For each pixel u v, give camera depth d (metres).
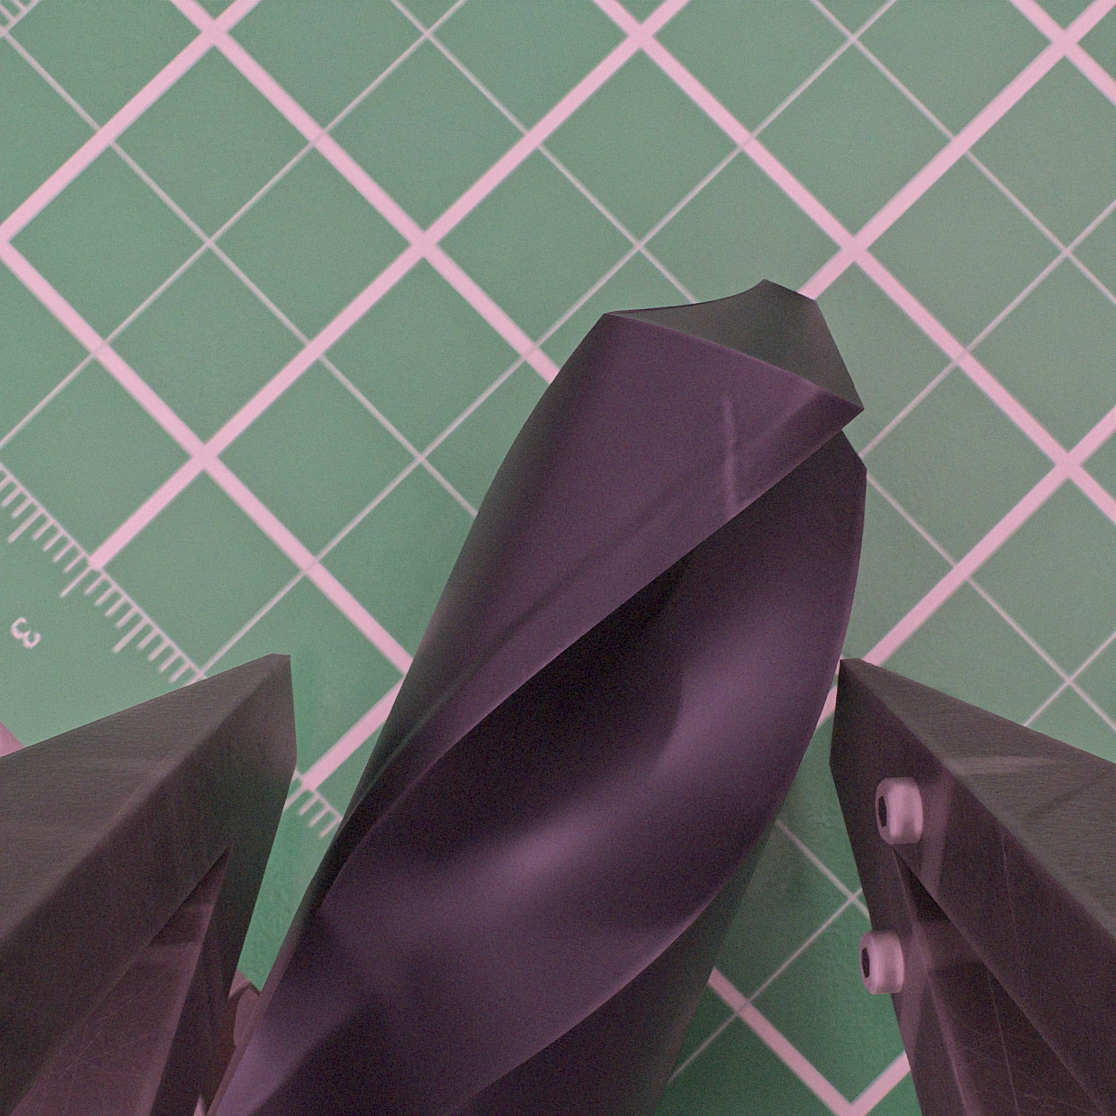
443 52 0.157
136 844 0.107
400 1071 0.126
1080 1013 0.094
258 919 0.153
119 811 0.106
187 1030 0.121
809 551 0.144
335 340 0.156
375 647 0.155
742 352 0.126
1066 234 0.157
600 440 0.128
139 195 0.156
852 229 0.157
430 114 0.157
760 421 0.126
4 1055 0.089
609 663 0.133
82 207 0.156
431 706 0.130
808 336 0.133
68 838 0.101
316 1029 0.130
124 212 0.156
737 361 0.126
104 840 0.102
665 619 0.137
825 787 0.154
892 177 0.157
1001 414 0.156
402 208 0.157
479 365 0.156
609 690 0.134
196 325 0.156
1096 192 0.157
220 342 0.156
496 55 0.157
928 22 0.158
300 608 0.155
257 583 0.155
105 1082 0.115
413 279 0.156
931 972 0.122
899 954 0.128
